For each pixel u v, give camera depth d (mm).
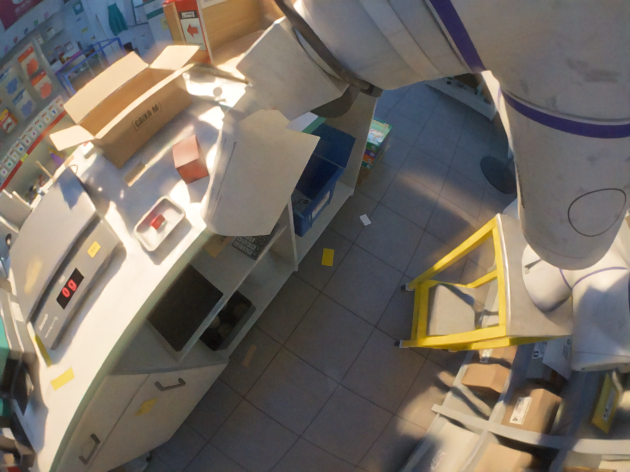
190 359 708
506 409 539
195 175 419
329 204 1341
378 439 895
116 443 383
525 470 275
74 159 493
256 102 175
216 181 321
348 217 1434
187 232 383
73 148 1115
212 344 958
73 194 348
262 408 976
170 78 402
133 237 378
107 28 2371
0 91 413
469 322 848
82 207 332
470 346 858
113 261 356
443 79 2124
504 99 88
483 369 818
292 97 142
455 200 1505
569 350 485
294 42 103
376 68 92
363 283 1259
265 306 1128
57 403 218
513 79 65
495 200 1520
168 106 493
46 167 1085
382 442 886
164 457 794
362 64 91
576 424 204
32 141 782
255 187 346
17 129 701
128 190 427
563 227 91
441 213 1455
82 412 242
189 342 647
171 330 643
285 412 970
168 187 426
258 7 709
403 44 71
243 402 985
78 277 305
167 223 387
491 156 1723
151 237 375
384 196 1505
